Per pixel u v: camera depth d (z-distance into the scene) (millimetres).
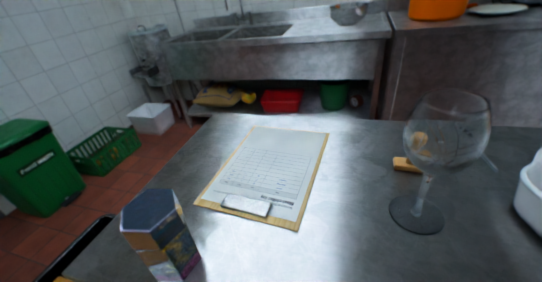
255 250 414
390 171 524
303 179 531
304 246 409
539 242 367
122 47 2618
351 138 638
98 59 2384
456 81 1553
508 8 1490
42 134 1643
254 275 380
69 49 2136
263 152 629
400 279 350
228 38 2032
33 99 1922
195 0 2425
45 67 1980
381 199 468
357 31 1554
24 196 1598
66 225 1664
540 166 398
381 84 1981
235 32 2142
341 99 2041
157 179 601
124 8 2605
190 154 671
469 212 422
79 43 2209
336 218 446
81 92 2258
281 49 1786
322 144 625
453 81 1558
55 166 1745
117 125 2635
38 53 1929
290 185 522
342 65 1718
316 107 2208
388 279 352
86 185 1994
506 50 1408
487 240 379
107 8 2429
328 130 682
